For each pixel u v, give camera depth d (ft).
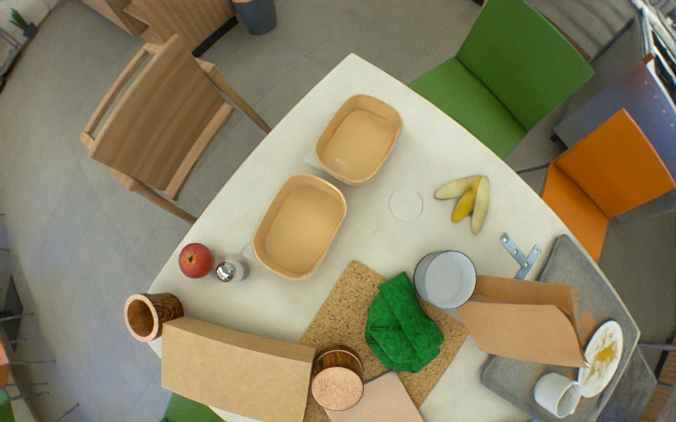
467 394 1.397
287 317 1.529
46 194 4.410
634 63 1.789
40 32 6.393
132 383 3.646
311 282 1.561
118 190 4.299
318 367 1.240
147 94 1.399
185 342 1.245
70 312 3.892
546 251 1.534
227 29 4.779
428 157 1.667
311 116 1.738
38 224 4.283
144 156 1.670
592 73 1.502
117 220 4.195
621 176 1.883
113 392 3.593
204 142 2.367
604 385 1.219
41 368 3.597
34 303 3.924
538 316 0.833
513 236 1.563
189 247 1.423
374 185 1.646
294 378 1.235
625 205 2.051
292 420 1.169
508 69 2.331
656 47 1.580
